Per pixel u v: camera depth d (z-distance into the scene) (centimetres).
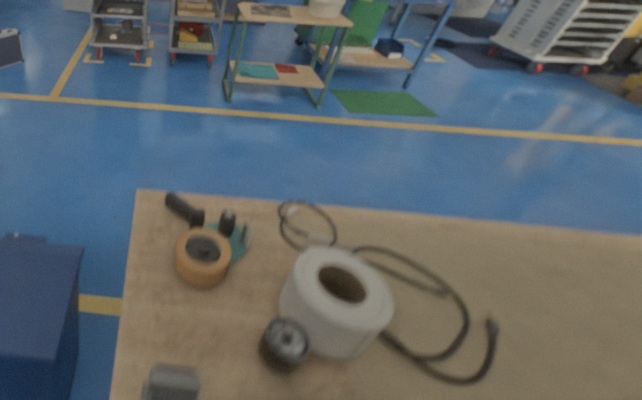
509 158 257.7
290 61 392.6
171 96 319.7
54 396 105.7
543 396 57.6
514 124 296.0
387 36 470.4
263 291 70.5
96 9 368.1
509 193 227.6
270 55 405.0
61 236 190.8
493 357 61.4
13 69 357.4
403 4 495.1
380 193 224.0
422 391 57.3
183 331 63.8
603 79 371.0
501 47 409.2
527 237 83.8
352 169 242.7
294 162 247.3
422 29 497.8
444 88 347.9
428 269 75.6
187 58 390.7
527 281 74.3
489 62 403.3
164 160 245.6
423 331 65.0
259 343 60.9
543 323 67.2
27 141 259.4
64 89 325.4
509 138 278.8
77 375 136.8
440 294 70.2
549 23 361.8
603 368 61.2
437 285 72.6
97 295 163.9
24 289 98.3
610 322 67.9
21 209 205.7
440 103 322.7
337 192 223.8
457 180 236.3
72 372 128.6
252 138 269.7
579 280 75.0
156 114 294.1
